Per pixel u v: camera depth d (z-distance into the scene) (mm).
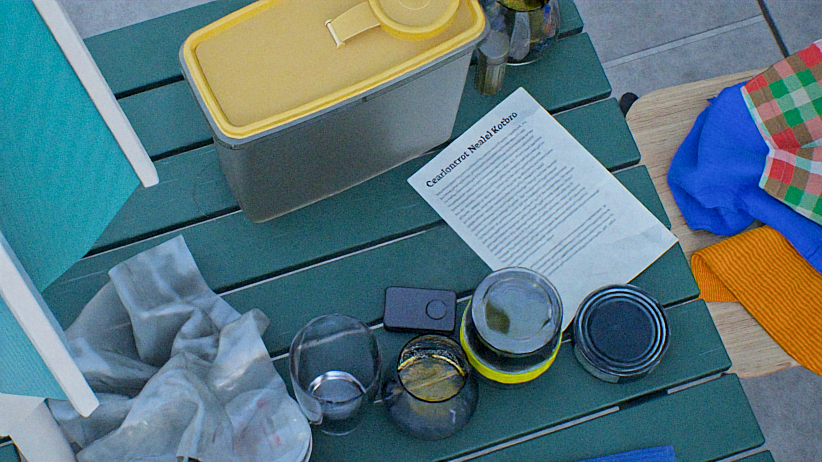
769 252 1919
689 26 2550
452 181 1661
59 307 1620
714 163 1916
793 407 2325
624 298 1581
